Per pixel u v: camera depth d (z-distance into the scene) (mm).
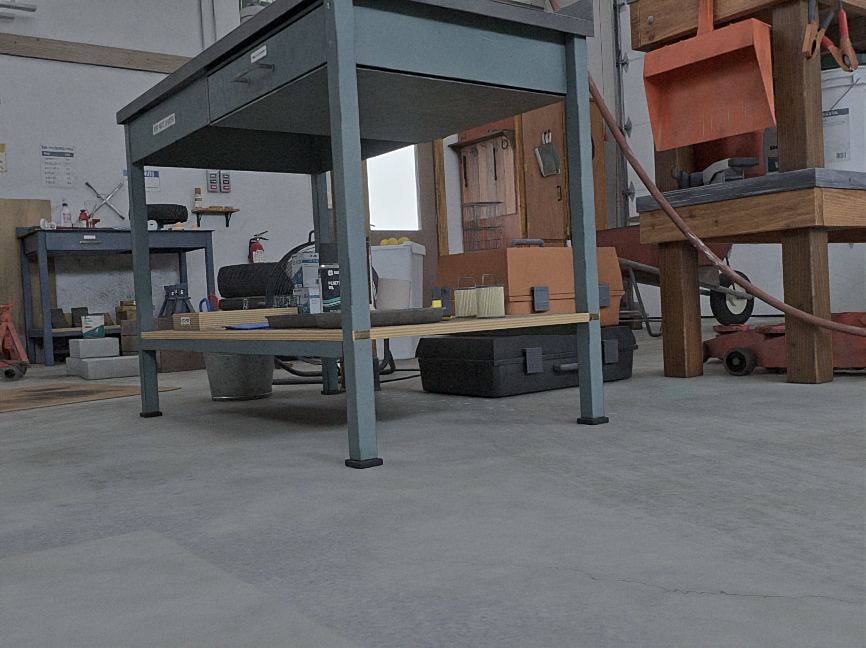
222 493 1336
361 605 805
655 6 2627
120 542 1077
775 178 2337
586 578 847
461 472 1398
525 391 2446
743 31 2307
